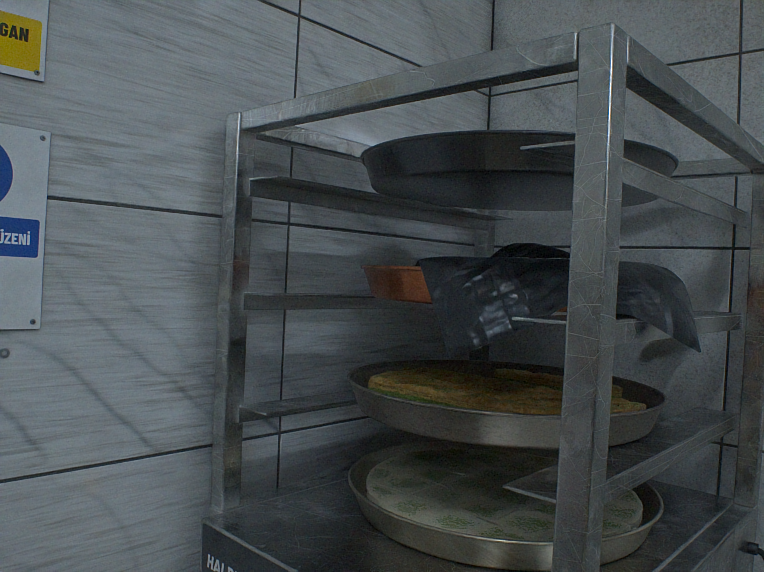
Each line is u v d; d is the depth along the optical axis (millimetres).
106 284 717
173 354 782
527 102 1200
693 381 985
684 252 999
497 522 695
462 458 948
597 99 456
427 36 1111
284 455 917
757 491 862
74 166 685
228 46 819
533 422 624
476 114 1229
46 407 673
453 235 1191
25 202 646
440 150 667
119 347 731
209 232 812
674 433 732
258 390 879
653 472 631
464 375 899
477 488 808
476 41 1219
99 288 711
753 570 916
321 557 659
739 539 801
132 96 729
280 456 913
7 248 636
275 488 908
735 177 951
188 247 791
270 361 892
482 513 724
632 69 481
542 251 862
